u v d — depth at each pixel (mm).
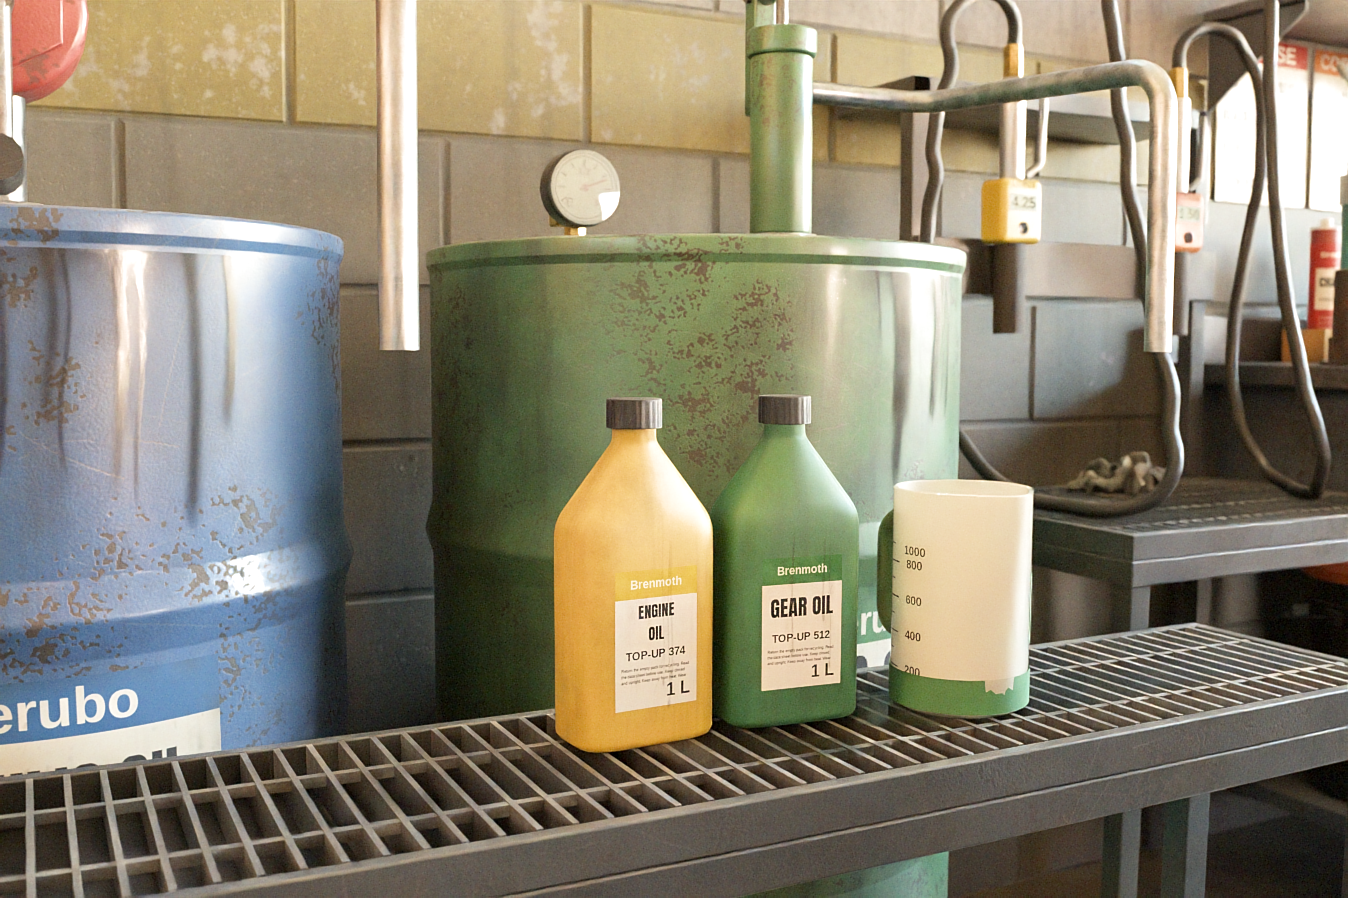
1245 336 2349
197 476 976
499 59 1732
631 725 879
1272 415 2160
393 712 1734
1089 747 908
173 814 839
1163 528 1532
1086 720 959
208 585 985
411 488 1723
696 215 1878
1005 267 1799
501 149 1743
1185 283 1943
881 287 1208
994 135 2106
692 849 771
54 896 711
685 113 1859
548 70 1763
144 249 936
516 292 1209
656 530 878
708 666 911
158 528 956
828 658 945
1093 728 953
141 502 946
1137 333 2277
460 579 1300
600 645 865
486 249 1225
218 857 708
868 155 2001
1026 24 2119
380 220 779
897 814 837
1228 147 2338
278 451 1049
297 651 1083
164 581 959
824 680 945
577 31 1778
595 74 1793
